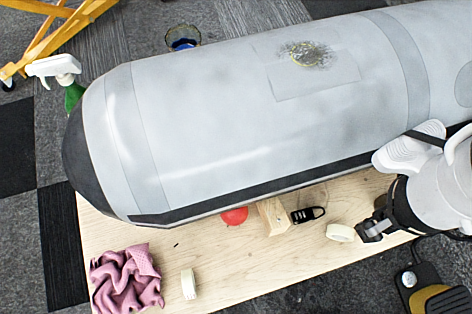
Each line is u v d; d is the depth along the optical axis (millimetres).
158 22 1701
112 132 437
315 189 715
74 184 503
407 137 327
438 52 508
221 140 453
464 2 565
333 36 506
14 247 1170
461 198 254
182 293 616
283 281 629
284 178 515
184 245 656
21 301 1088
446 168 268
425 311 984
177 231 669
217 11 1745
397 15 544
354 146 515
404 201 333
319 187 718
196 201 488
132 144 433
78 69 609
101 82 484
